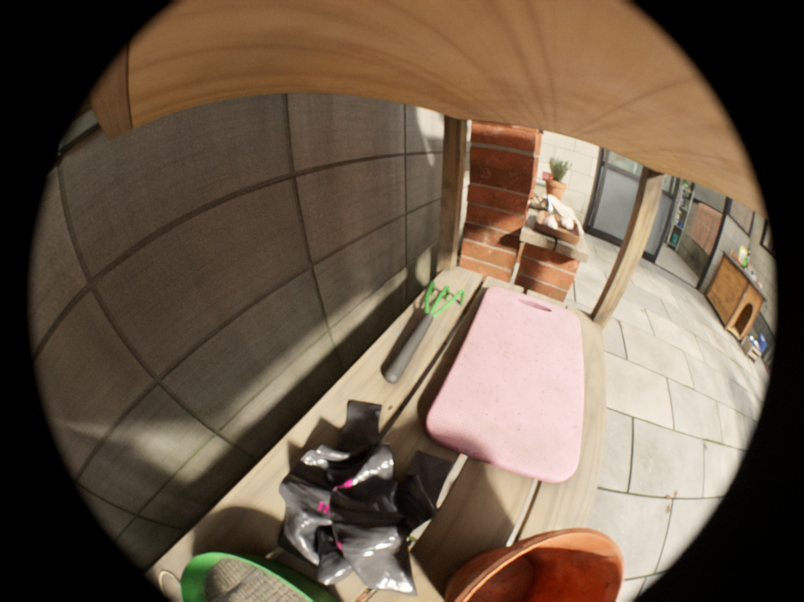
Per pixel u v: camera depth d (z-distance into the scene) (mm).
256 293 389
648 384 557
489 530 182
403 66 105
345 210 519
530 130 457
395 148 579
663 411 438
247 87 86
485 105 217
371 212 602
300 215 421
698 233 1195
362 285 682
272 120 276
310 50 64
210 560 86
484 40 57
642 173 250
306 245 463
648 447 366
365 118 443
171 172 177
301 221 429
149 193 159
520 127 468
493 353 383
